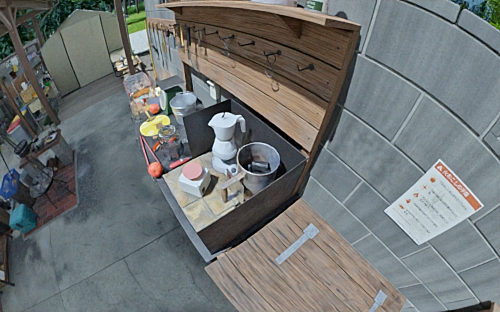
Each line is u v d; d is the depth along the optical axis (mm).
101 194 1674
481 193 244
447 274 366
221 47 786
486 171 223
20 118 1672
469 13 128
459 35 176
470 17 131
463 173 287
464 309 273
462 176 291
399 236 545
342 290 644
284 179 676
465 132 256
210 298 1189
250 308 600
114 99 2961
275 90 667
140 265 1279
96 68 3430
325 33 397
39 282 813
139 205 1666
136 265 1271
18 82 1586
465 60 192
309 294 642
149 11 1612
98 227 1423
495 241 200
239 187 710
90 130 2354
